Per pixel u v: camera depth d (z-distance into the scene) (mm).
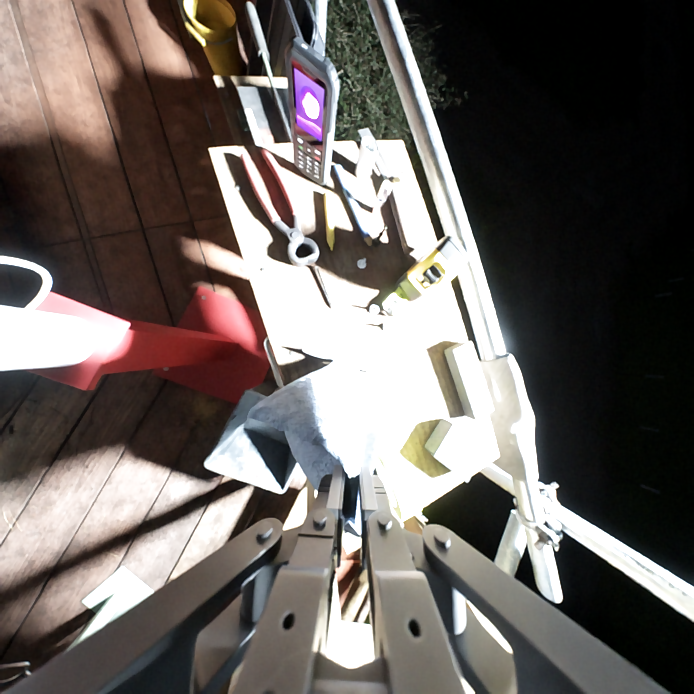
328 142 221
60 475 687
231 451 679
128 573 719
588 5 6805
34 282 800
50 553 666
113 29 780
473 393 313
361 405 184
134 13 802
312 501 560
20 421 665
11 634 623
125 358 343
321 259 284
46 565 661
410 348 314
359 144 309
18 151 690
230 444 711
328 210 279
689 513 6857
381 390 297
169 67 836
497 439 423
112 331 292
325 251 286
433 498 313
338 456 97
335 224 292
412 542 57
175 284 820
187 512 789
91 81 756
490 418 408
